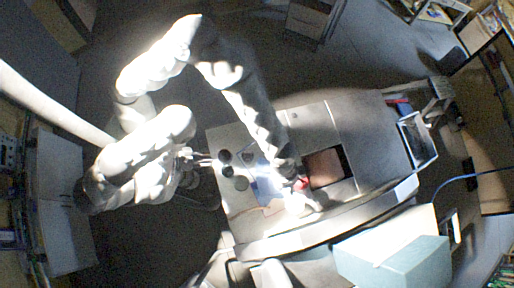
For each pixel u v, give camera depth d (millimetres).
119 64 2114
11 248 574
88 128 468
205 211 1740
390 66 2388
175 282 1519
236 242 890
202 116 1989
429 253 409
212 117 1993
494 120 1558
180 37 321
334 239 940
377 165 1044
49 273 740
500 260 1586
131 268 1503
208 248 1647
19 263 671
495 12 1858
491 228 1807
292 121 1078
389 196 877
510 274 1238
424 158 1406
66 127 383
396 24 2714
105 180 396
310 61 2273
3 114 871
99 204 438
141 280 1480
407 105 1535
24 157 919
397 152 1076
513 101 1186
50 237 897
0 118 826
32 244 750
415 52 2559
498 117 1482
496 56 1227
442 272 388
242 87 388
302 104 2101
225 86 382
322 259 903
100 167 391
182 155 807
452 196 1929
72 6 1603
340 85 2210
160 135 457
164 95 2027
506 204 1386
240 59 376
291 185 635
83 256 1197
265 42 2308
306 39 2228
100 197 426
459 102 2125
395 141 1095
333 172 995
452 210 1027
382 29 2612
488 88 1553
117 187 433
